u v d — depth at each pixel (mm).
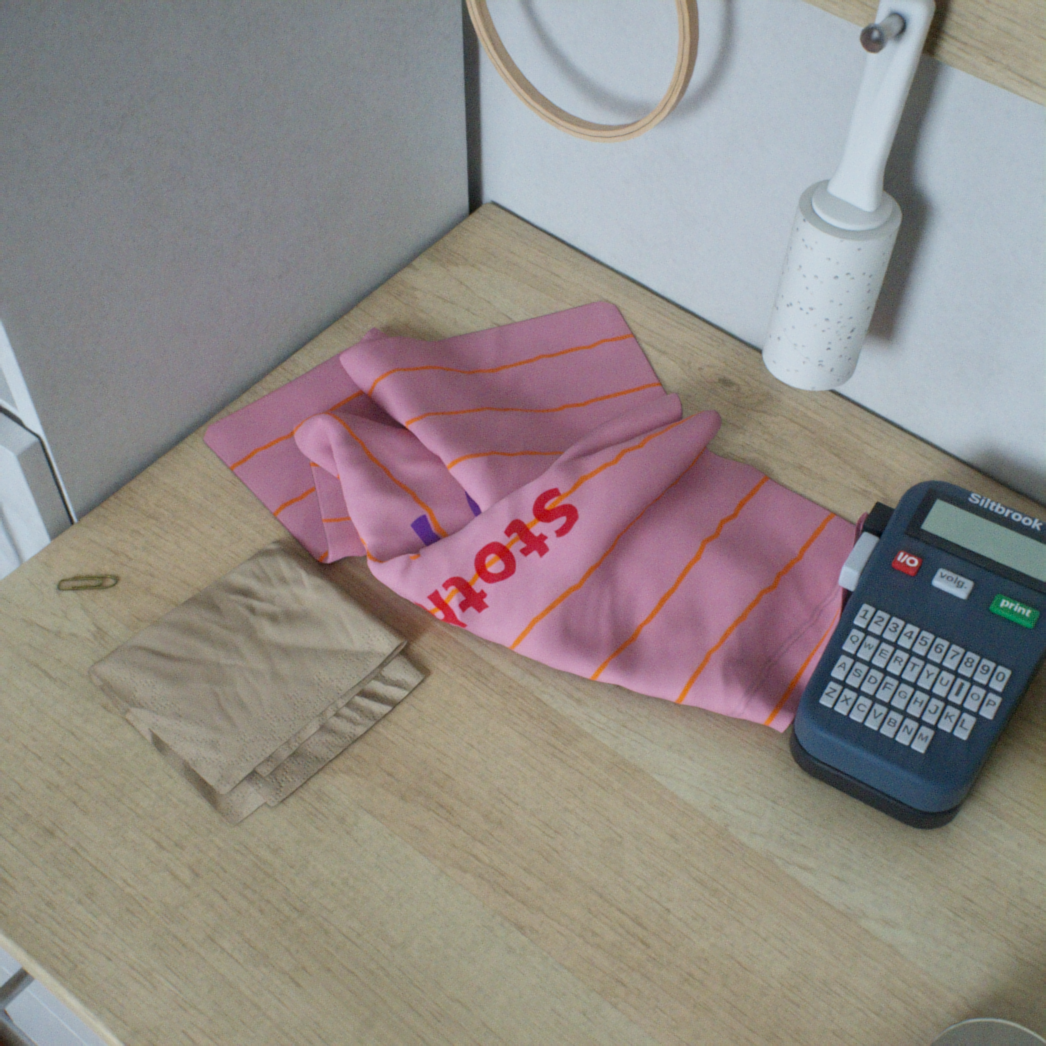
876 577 836
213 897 767
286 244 941
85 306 831
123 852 781
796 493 929
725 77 883
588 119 978
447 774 810
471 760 815
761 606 864
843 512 922
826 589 884
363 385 965
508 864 779
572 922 761
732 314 1004
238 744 814
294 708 828
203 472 933
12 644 856
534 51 971
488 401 954
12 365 818
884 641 811
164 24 776
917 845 791
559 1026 731
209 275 898
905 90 759
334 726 824
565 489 871
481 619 853
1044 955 757
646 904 768
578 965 748
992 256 841
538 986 742
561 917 763
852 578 849
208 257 890
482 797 802
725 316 1010
